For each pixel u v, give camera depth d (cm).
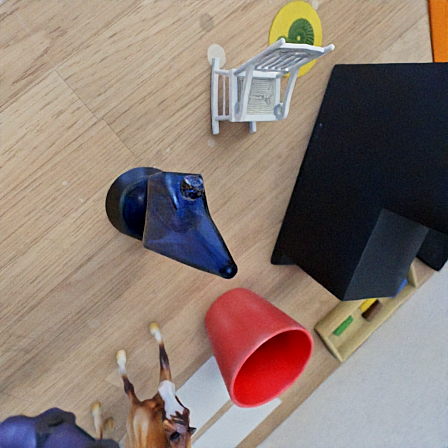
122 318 33.0
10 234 24.8
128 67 23.8
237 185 32.7
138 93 24.8
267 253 38.9
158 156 27.6
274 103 26.0
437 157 22.9
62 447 8.2
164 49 24.4
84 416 36.2
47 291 28.1
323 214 32.2
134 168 27.0
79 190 25.8
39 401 32.5
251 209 34.9
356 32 31.7
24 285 26.9
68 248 27.4
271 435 59.8
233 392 31.1
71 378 33.2
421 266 59.6
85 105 23.5
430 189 23.2
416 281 55.6
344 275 29.5
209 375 43.5
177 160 28.6
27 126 22.4
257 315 32.8
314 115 33.6
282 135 32.7
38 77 21.6
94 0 21.3
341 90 31.0
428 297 61.6
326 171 32.1
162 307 34.8
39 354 30.3
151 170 27.2
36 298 27.9
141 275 31.9
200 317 38.2
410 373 55.1
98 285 30.1
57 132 23.4
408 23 34.3
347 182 29.8
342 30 30.9
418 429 49.8
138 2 22.4
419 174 24.0
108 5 21.7
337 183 30.8
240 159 31.6
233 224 34.6
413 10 33.9
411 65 25.0
